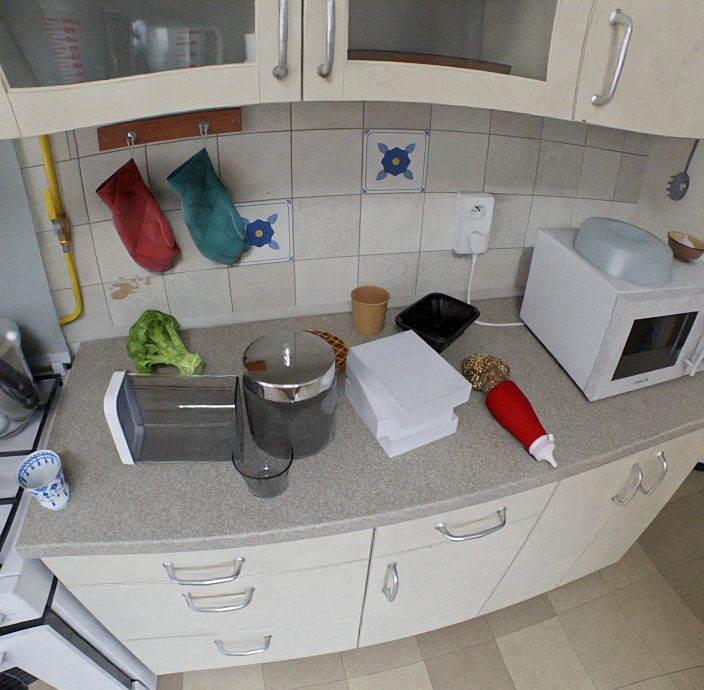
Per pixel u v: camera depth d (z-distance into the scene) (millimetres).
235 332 1099
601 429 846
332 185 994
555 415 884
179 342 935
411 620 1111
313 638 1050
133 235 903
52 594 684
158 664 1013
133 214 882
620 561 1462
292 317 1149
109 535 632
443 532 790
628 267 879
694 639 1238
